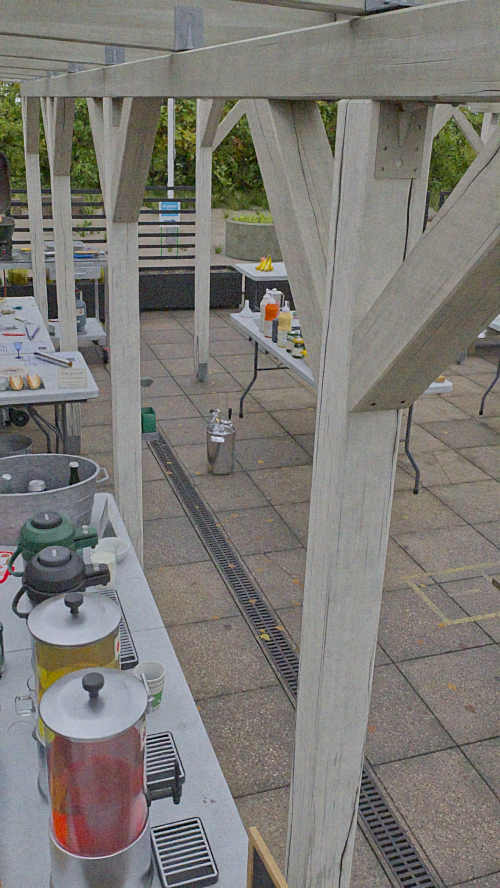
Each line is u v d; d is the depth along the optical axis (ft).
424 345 3.184
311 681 4.466
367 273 3.538
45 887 5.093
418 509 15.585
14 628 7.571
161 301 29.461
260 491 16.109
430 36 2.806
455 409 20.965
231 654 11.256
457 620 12.202
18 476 9.650
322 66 3.645
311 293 4.007
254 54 4.447
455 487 16.566
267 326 17.368
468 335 3.180
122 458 10.475
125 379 10.097
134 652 7.185
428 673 11.026
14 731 6.339
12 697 6.698
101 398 20.774
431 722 10.139
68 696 4.603
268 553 13.853
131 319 9.842
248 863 4.467
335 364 3.795
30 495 8.685
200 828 5.461
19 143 62.543
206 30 6.070
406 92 2.987
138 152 8.343
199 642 11.482
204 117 19.321
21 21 5.672
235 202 59.973
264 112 4.399
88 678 4.571
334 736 4.510
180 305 29.741
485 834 8.587
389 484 3.993
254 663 11.092
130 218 9.292
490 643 11.704
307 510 15.381
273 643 11.538
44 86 14.873
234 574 13.192
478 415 20.598
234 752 9.549
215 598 12.519
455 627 12.039
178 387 21.798
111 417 19.548
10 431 18.502
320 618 4.257
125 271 9.607
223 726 9.943
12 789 5.806
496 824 8.714
